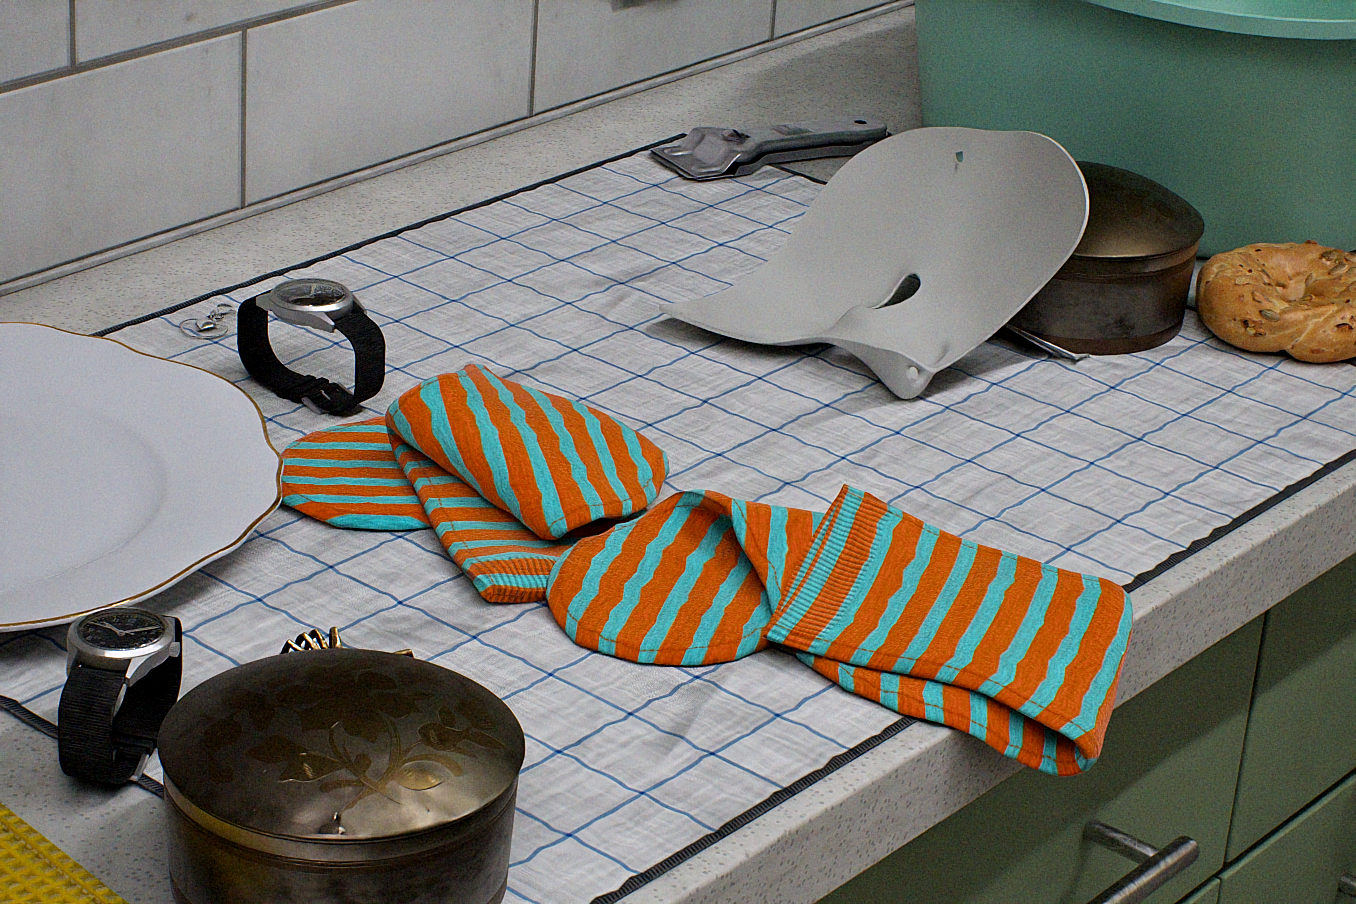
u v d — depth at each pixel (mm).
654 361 1323
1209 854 1337
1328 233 1470
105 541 1126
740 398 1294
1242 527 1219
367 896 895
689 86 1663
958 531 1195
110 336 1310
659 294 1391
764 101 1648
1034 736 1072
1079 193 1303
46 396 1223
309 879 890
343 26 1461
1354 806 1454
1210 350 1375
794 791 1016
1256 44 1404
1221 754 1312
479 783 908
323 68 1459
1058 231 1313
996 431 1282
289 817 885
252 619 1095
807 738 1047
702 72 1686
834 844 1022
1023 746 1067
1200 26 1388
